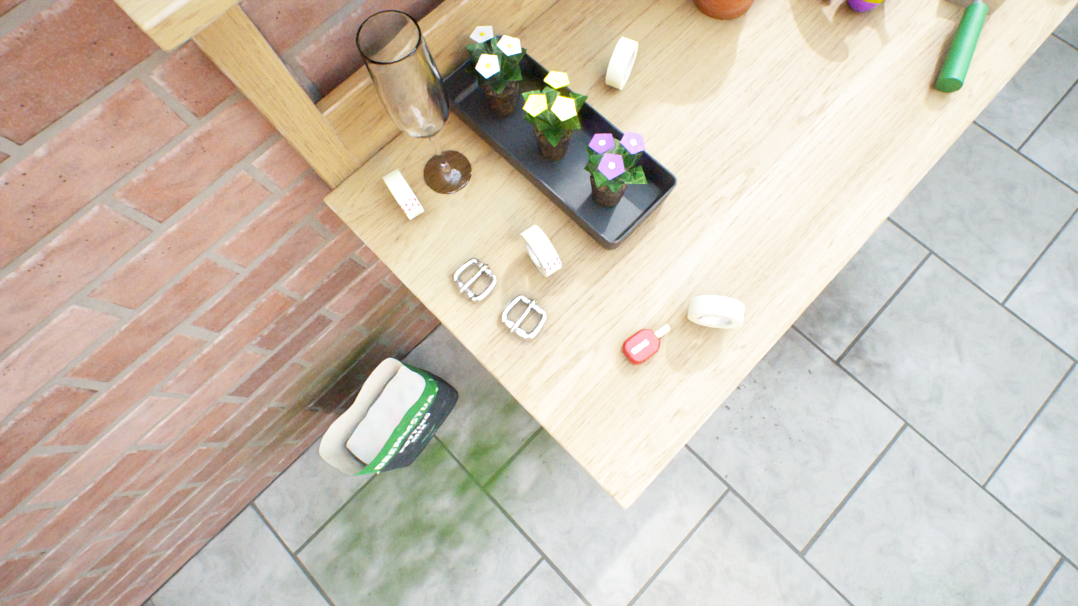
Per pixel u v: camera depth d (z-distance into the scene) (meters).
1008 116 1.572
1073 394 1.347
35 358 0.547
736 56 0.640
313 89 0.571
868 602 1.231
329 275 0.858
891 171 0.593
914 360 1.382
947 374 1.370
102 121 0.433
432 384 1.117
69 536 0.831
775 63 0.636
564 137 0.560
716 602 1.239
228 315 0.735
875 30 0.645
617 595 1.249
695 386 0.533
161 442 0.832
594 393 0.534
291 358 0.959
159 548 1.113
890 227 1.485
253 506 1.326
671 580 1.255
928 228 1.482
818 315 1.422
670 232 0.580
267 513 1.319
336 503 1.321
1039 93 1.590
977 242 1.466
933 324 1.407
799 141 0.606
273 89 0.455
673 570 1.261
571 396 0.534
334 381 1.185
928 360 1.381
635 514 1.297
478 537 1.291
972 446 1.319
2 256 0.448
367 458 1.132
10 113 0.381
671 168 0.601
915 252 1.462
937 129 0.606
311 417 1.227
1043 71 1.611
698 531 1.283
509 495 1.317
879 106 0.616
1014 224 1.478
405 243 0.584
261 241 0.677
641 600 1.245
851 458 1.319
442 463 1.341
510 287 0.567
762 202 0.587
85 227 0.486
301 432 1.249
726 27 0.652
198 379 0.786
